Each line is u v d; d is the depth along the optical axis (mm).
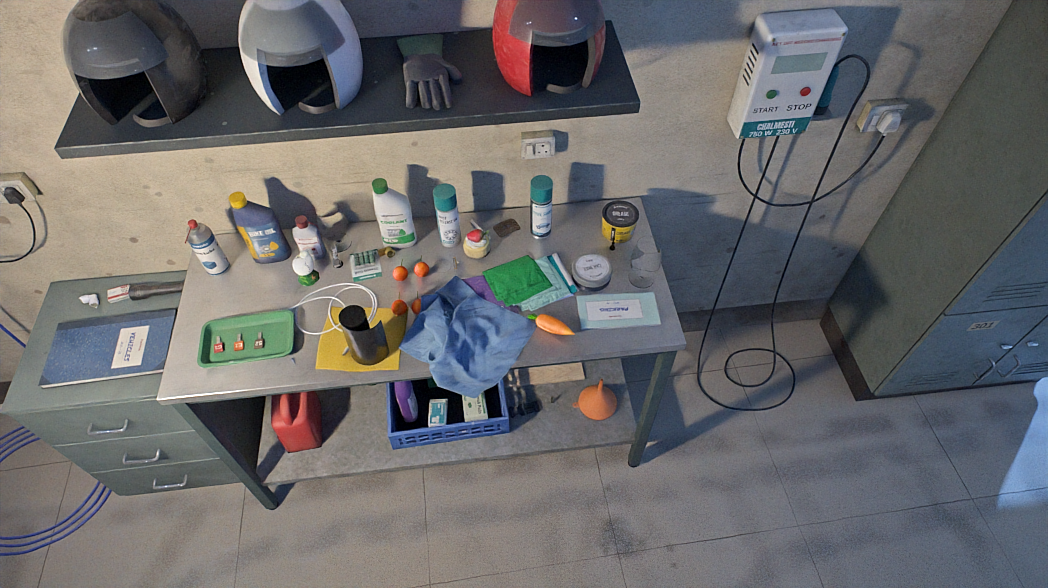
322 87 1461
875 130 1956
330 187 1933
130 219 1942
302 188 1924
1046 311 2111
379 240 1991
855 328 2552
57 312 2026
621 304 1832
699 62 1741
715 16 1641
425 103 1391
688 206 2178
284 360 1742
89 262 2062
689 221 2238
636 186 2077
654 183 2075
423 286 1886
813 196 2066
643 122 1878
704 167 2046
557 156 1940
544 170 1978
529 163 1949
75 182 1815
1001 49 1753
